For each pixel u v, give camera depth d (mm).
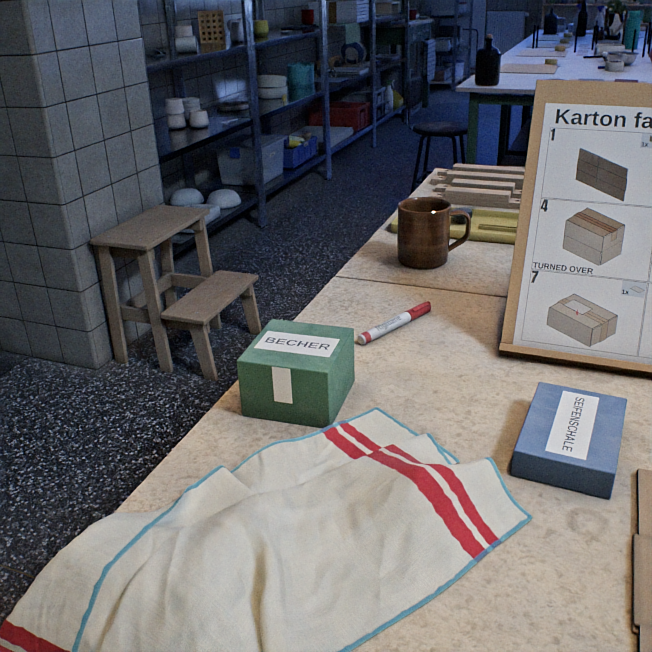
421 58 8178
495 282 1034
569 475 607
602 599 504
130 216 2475
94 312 2360
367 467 624
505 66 3590
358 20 4740
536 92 832
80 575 495
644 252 784
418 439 675
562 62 3741
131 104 2387
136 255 2245
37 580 503
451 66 8385
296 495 613
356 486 611
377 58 5721
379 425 714
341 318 943
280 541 550
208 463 669
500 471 642
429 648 474
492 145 5372
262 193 3689
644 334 781
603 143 803
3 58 1982
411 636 483
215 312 2277
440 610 503
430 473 577
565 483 613
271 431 713
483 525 567
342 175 4692
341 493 612
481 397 756
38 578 504
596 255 802
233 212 3424
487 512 576
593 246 803
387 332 893
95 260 2330
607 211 799
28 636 493
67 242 2206
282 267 3234
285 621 479
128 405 2219
